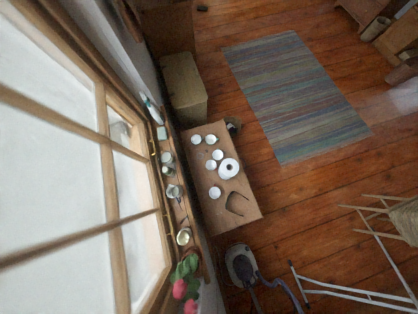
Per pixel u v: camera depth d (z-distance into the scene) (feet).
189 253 2.123
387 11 6.638
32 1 1.062
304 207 4.824
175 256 2.233
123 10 1.645
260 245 4.475
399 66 5.933
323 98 6.174
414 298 2.684
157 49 4.429
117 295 1.082
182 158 4.541
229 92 6.279
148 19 3.668
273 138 5.586
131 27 1.816
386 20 6.663
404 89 6.355
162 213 2.312
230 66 6.727
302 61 6.825
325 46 7.162
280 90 6.297
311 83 6.421
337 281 4.197
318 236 4.558
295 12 7.972
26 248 0.658
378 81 6.489
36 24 1.101
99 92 1.664
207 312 1.908
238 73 6.587
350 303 4.042
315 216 4.738
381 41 6.868
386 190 5.004
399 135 5.659
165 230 2.216
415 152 5.441
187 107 3.833
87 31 1.575
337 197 4.927
